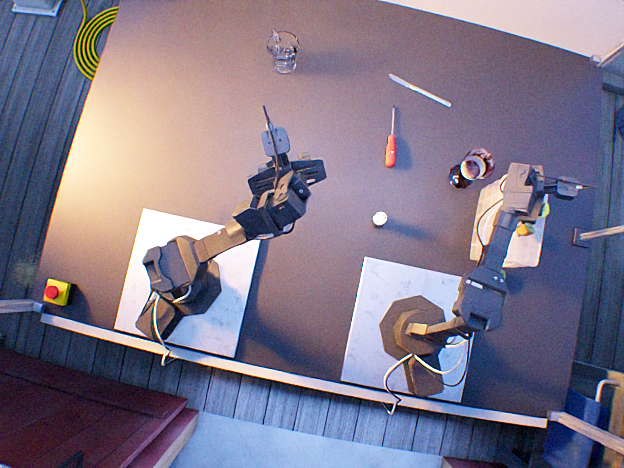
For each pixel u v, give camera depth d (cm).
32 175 213.4
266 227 78.0
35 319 204.3
